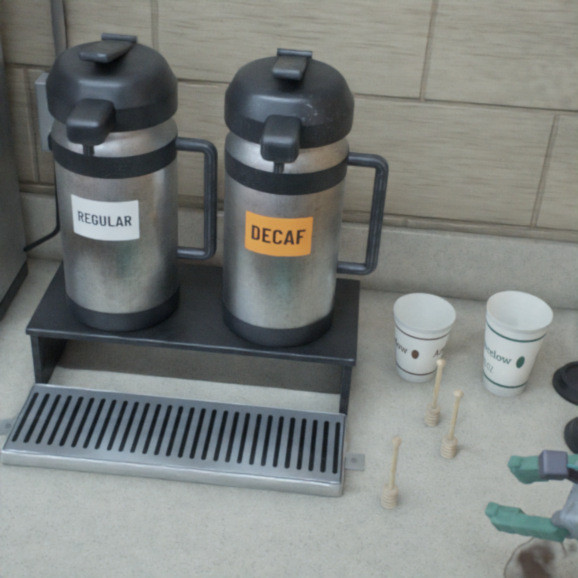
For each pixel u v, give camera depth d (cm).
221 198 157.8
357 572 113.5
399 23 139.4
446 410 138.0
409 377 142.4
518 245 155.1
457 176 151.7
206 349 129.5
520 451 131.9
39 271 162.1
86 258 124.8
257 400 137.7
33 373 140.3
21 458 124.1
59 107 114.6
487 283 159.5
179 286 135.9
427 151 149.8
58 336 130.6
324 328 131.5
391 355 147.9
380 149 150.4
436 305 142.9
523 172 150.3
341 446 127.4
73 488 122.2
